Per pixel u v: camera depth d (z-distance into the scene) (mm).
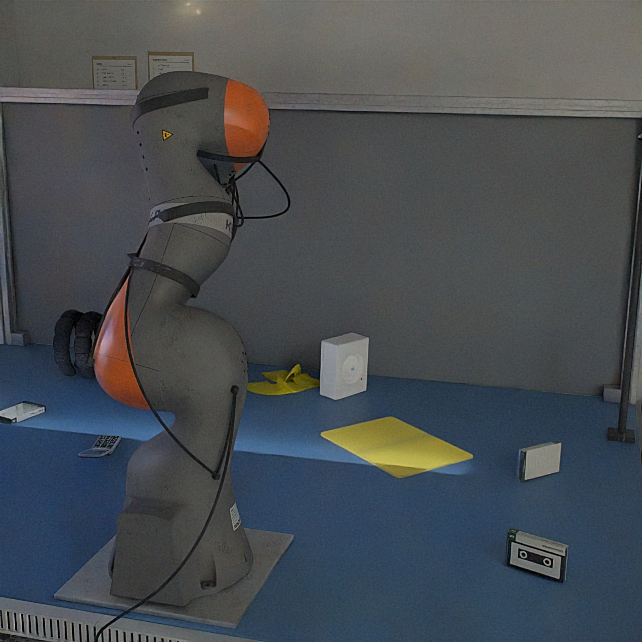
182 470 1542
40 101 2734
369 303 2666
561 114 2378
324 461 2125
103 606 1549
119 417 2370
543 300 2539
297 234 2672
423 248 2589
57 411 2405
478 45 2962
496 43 2948
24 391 2546
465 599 1586
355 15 3030
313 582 1631
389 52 3032
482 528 1828
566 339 2547
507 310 2570
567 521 1860
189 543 1553
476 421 2373
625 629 1507
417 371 2676
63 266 2888
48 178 2831
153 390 1511
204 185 1587
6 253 2893
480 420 2380
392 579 1644
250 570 1649
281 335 2757
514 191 2491
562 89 2933
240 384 1547
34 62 3330
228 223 1606
